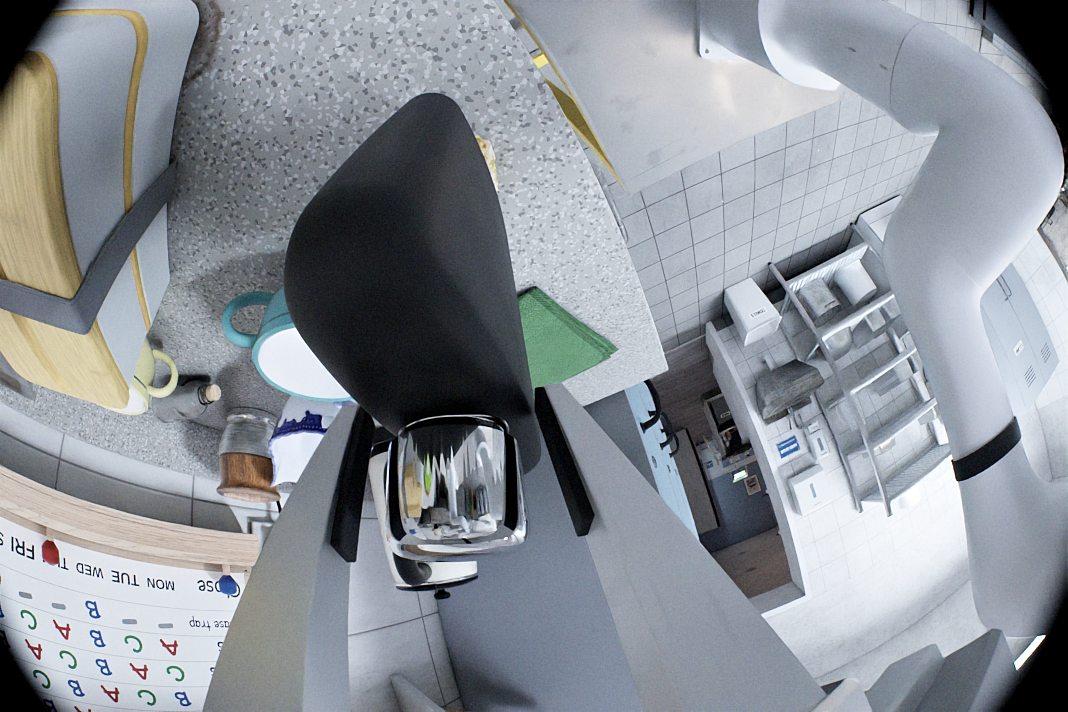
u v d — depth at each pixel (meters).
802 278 1.618
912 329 0.102
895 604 0.853
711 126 0.254
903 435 1.259
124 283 0.075
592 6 0.150
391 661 0.381
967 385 0.062
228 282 0.161
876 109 0.695
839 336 1.453
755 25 0.110
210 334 0.191
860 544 1.220
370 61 0.091
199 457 0.282
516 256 0.217
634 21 0.161
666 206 1.283
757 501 7.252
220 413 0.292
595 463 0.051
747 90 0.212
